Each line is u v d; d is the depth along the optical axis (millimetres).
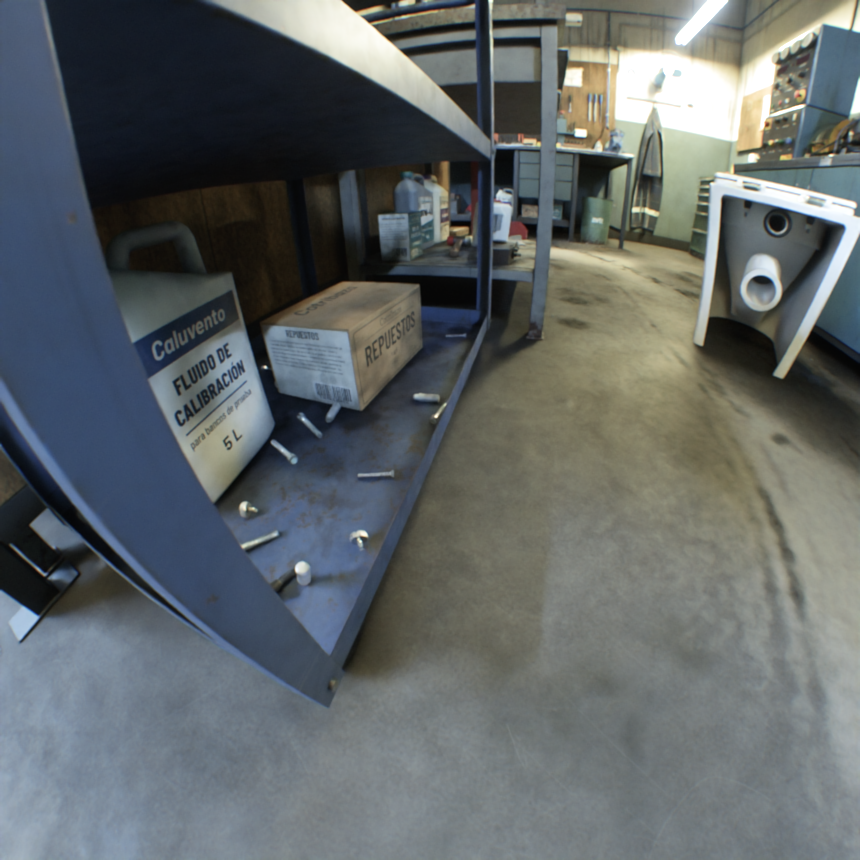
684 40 1843
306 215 694
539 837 162
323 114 185
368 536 309
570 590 371
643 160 2940
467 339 671
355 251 988
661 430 613
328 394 483
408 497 317
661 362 858
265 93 126
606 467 541
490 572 403
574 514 468
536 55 570
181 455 81
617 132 2203
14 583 256
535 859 148
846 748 140
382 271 1005
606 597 357
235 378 349
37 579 289
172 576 78
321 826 173
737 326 1155
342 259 1024
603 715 246
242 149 243
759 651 253
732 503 443
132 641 294
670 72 2117
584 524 451
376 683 294
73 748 176
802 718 179
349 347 422
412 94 183
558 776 205
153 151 165
